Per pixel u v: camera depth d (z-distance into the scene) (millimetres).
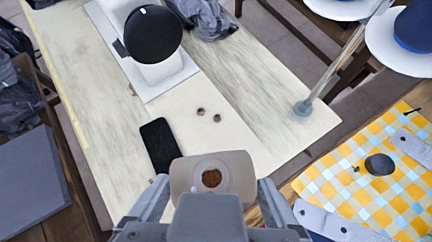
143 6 323
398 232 389
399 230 390
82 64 618
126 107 548
